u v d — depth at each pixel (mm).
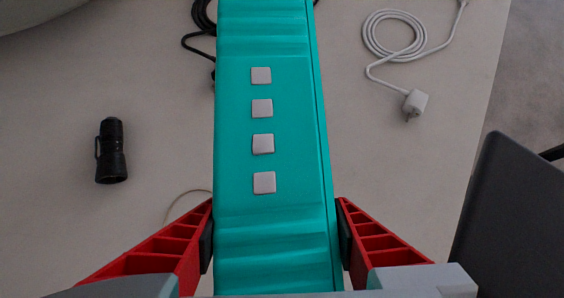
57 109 437
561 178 915
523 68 1776
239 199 115
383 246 109
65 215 389
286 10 150
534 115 1642
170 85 488
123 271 86
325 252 112
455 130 573
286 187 119
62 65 464
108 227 390
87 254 377
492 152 901
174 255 87
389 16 650
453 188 522
